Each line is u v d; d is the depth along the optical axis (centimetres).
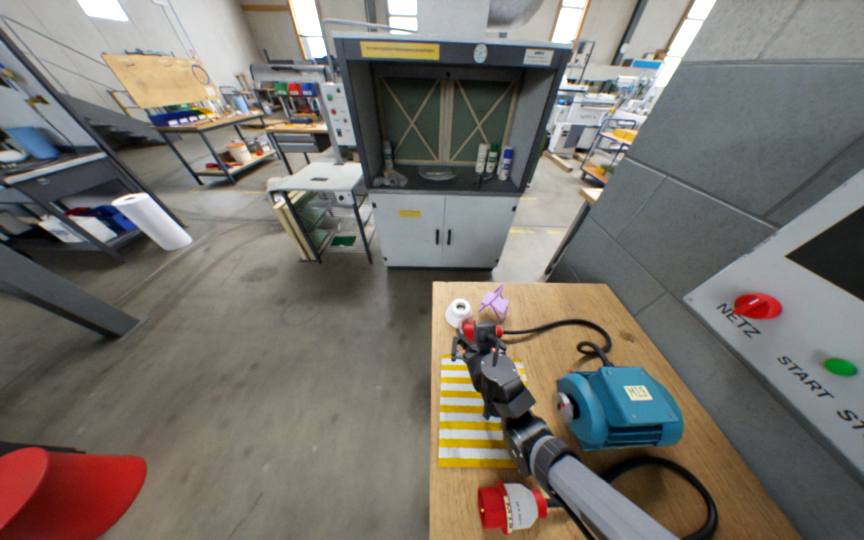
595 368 55.1
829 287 25.9
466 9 104.9
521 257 219.1
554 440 25.0
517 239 243.1
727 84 45.8
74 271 182.3
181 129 269.5
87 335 138.8
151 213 186.6
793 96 36.6
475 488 38.0
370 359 136.3
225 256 205.1
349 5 791.3
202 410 111.4
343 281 186.1
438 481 38.6
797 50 36.0
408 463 99.7
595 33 850.1
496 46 88.8
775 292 30.6
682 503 36.8
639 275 66.7
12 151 151.0
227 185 329.9
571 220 280.4
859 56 30.0
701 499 37.1
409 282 187.9
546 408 48.0
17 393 110.5
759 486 38.3
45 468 65.1
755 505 36.4
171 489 88.7
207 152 458.7
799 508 34.5
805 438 34.5
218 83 710.6
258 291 174.3
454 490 37.7
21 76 138.3
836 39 31.9
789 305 29.2
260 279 184.3
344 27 833.4
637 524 15.9
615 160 394.5
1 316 145.2
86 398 111.6
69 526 68.3
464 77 133.5
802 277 28.1
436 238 160.1
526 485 38.5
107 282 174.6
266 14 801.1
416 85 137.6
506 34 834.2
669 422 31.9
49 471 65.8
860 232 23.8
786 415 36.8
